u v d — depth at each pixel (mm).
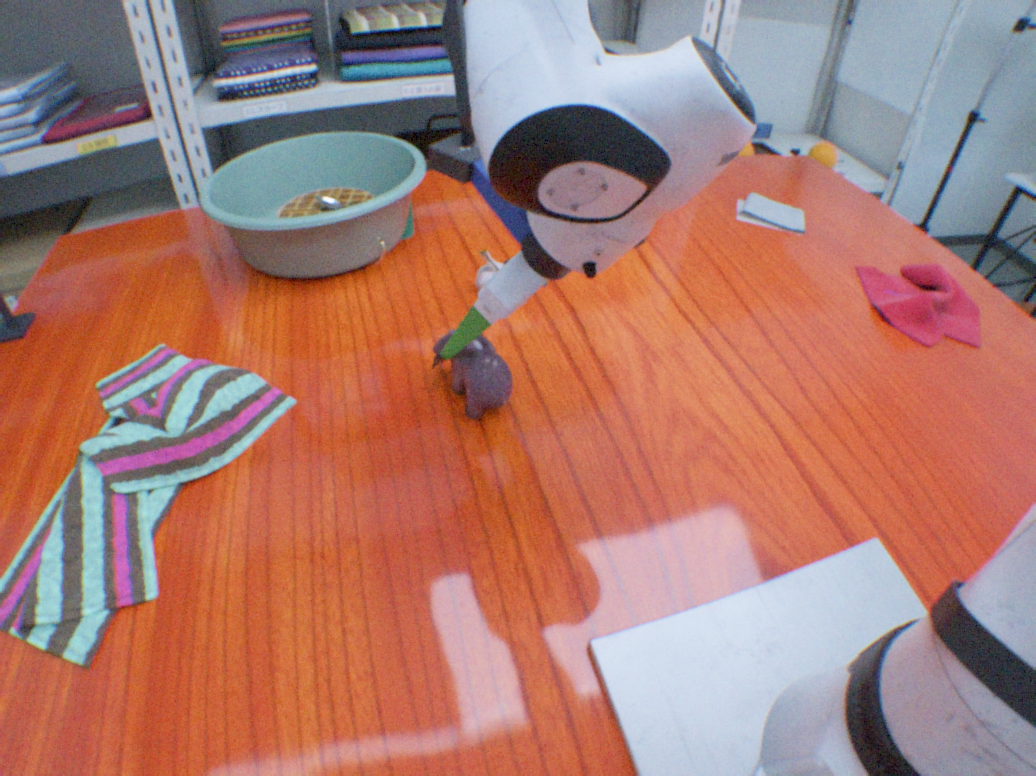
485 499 539
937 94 1917
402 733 381
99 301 768
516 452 582
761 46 1625
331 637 433
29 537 467
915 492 547
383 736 379
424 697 402
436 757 370
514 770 365
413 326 728
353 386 646
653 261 864
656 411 629
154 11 800
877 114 1599
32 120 877
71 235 933
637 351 704
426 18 1004
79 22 1060
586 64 277
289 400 621
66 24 1052
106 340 699
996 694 187
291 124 1441
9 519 483
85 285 802
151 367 647
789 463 577
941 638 221
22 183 1263
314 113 1440
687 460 579
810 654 414
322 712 388
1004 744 183
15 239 1158
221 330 717
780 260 890
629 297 789
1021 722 179
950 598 237
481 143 306
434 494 541
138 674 391
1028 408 648
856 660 311
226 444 561
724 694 394
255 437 580
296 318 737
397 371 666
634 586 475
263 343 698
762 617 440
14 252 1109
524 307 764
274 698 393
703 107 290
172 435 549
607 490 550
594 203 320
